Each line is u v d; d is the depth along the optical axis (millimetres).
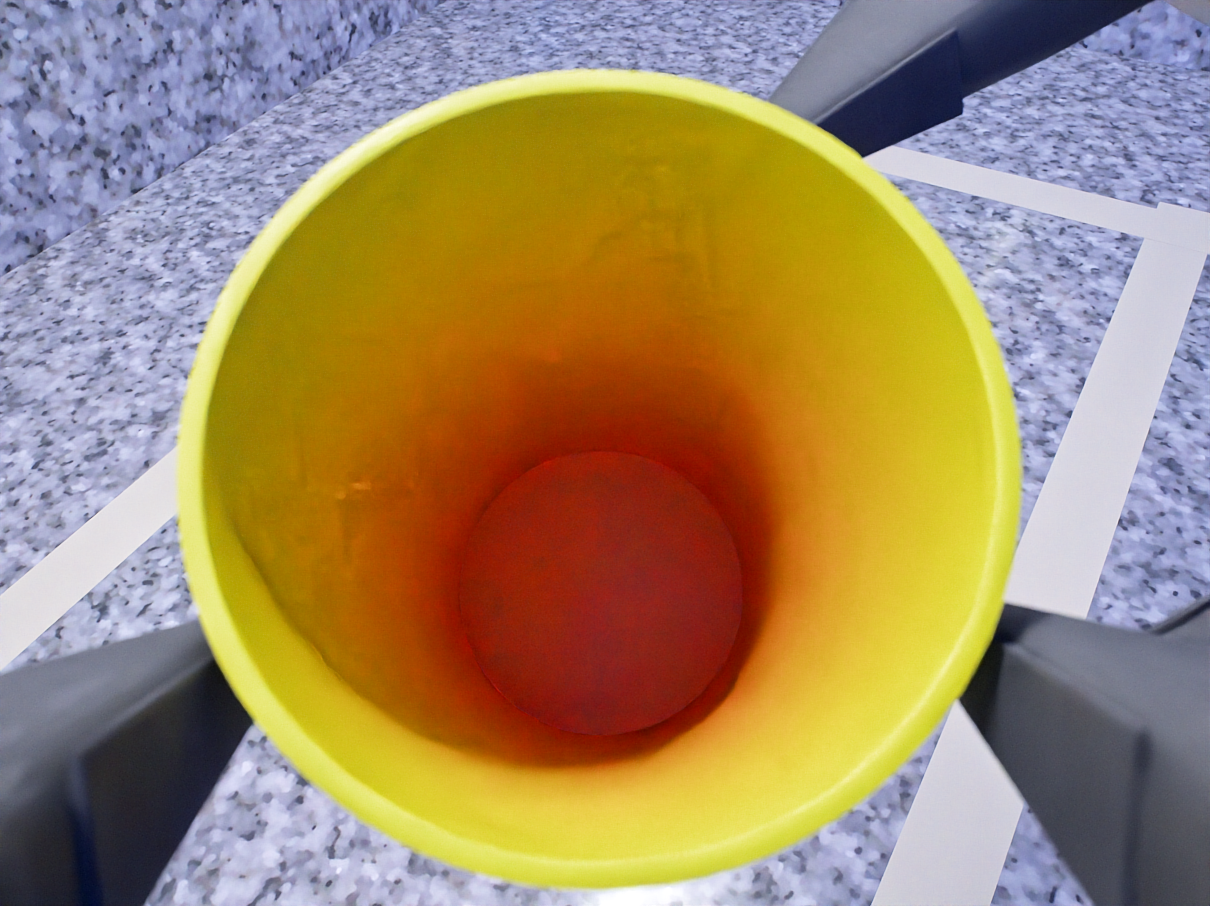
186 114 763
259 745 430
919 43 174
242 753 428
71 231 714
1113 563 474
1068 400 550
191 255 688
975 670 102
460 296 139
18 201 674
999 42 177
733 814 98
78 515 527
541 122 110
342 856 395
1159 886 71
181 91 752
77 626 477
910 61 172
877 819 395
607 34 898
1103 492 504
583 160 118
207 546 94
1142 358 571
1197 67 800
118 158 726
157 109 740
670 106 108
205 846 400
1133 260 634
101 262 688
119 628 475
